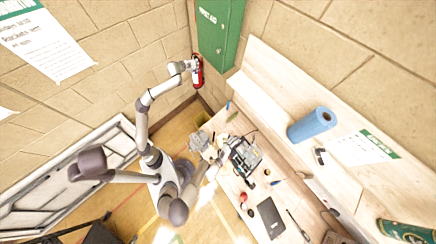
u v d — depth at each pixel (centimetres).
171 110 199.6
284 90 68.4
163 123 203.4
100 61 90.9
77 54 78.8
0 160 82.2
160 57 125.8
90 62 86.6
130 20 88.2
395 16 29.5
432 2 24.7
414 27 28.0
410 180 40.5
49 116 88.3
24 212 112.4
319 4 40.6
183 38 130.4
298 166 89.5
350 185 56.3
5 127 74.3
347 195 54.4
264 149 103.2
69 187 132.2
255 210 83.7
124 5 80.5
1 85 63.3
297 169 92.1
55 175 115.8
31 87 72.4
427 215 40.6
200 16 79.2
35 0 55.4
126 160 170.7
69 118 99.5
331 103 51.2
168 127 204.9
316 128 49.5
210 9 68.2
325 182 57.1
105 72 98.0
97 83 98.7
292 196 87.3
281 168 96.2
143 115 70.9
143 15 92.0
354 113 45.8
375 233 47.8
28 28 58.7
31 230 123.8
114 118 128.0
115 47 92.3
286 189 89.4
